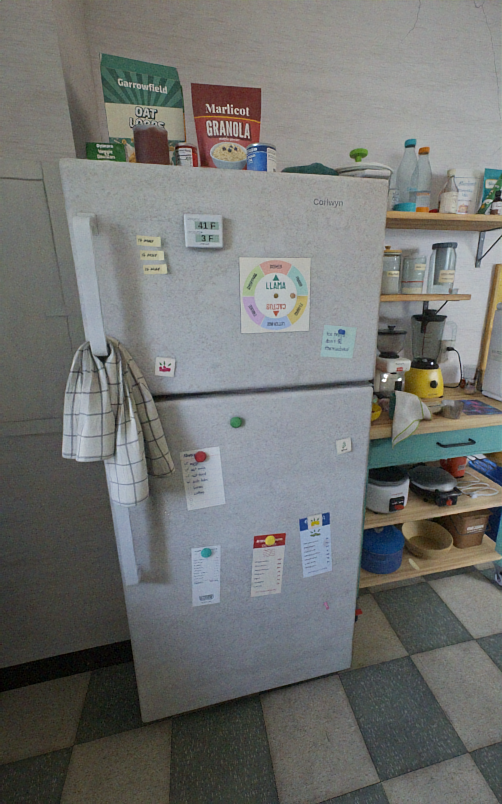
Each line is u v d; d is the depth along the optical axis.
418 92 1.480
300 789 1.042
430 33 1.432
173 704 1.109
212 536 0.976
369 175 0.817
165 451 0.836
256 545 1.016
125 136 0.898
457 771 1.078
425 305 1.745
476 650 1.425
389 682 1.312
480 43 1.484
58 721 1.213
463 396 1.652
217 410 0.882
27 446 1.099
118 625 1.348
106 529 1.232
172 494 0.916
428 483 1.565
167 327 0.803
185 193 0.739
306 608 1.126
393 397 1.339
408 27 1.408
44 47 0.864
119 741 1.157
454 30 1.449
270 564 1.046
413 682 1.312
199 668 1.094
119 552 0.929
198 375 0.848
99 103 1.256
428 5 1.404
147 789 1.048
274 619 1.108
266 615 1.097
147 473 0.870
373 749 1.128
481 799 1.018
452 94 1.512
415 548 1.639
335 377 0.929
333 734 1.165
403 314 1.737
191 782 1.060
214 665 1.104
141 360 0.809
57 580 1.242
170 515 0.931
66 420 0.758
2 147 0.895
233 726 1.188
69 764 1.105
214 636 1.073
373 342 0.927
